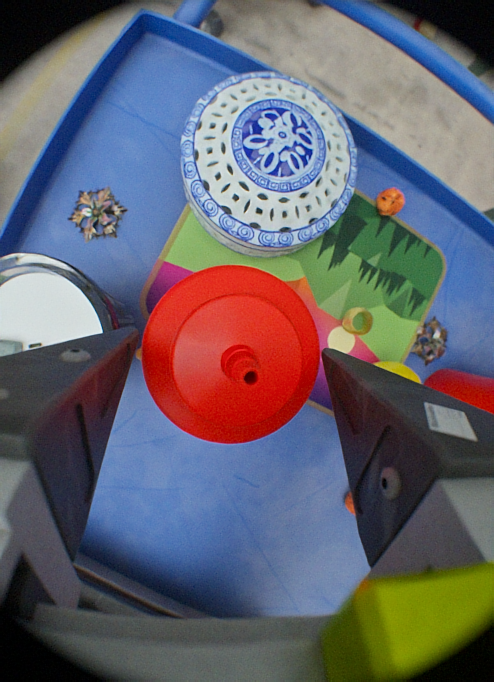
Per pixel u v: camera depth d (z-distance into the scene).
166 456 0.256
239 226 0.195
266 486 0.273
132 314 0.242
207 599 0.274
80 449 0.057
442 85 1.120
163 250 0.238
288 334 0.086
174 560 0.266
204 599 0.274
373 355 0.274
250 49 0.993
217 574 0.273
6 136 0.893
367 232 0.263
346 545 0.292
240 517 0.271
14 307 0.152
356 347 0.271
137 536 0.258
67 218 0.227
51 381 0.051
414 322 0.278
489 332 0.296
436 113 1.126
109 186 0.230
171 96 0.230
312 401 0.269
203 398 0.083
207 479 0.263
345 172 0.200
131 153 0.230
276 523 0.278
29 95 0.889
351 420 0.079
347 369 0.084
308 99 0.189
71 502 0.052
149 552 0.261
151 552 0.261
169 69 0.227
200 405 0.083
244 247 0.214
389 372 0.084
